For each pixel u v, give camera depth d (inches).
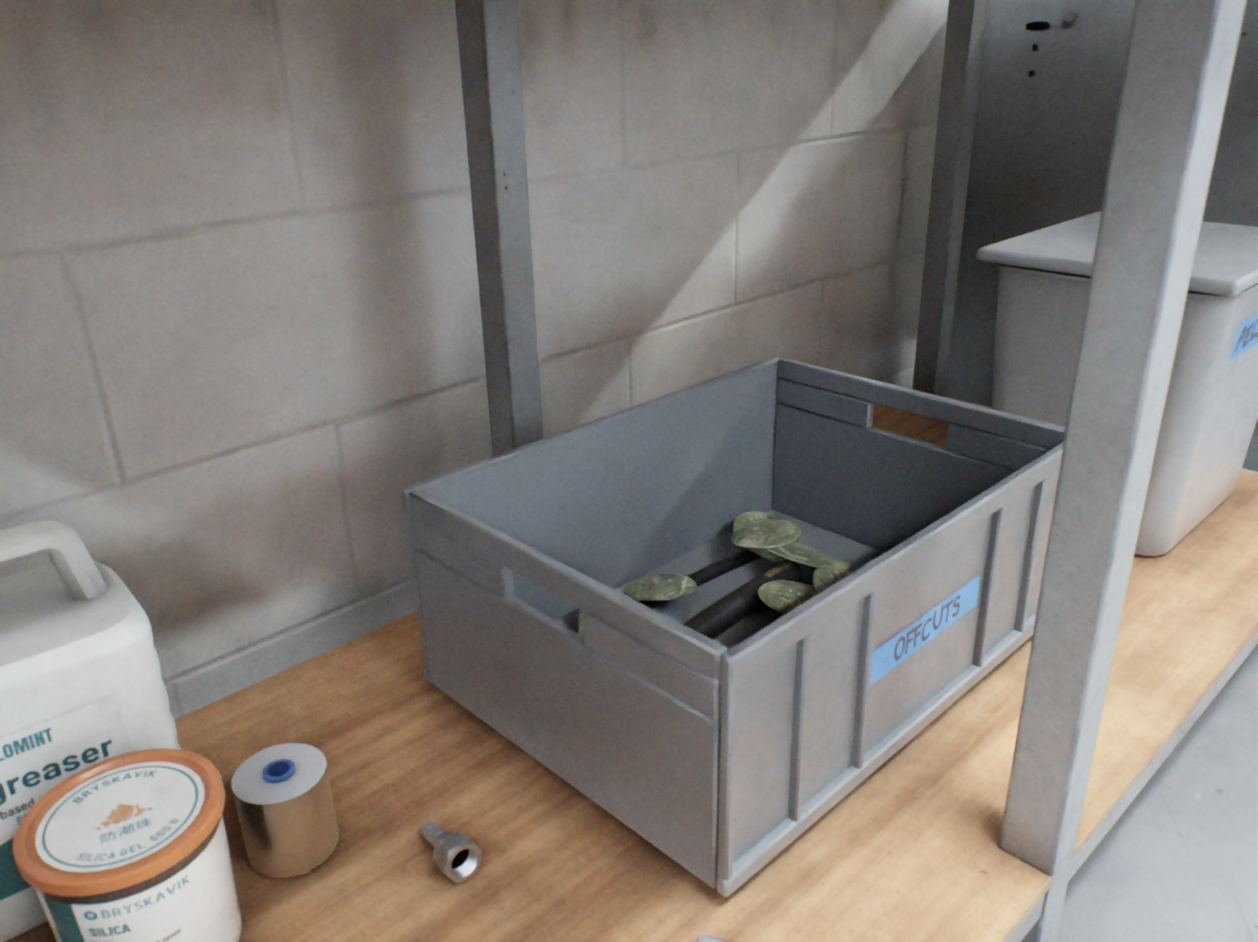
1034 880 27.10
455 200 39.46
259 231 34.34
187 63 31.30
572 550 38.63
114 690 25.79
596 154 43.84
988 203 63.94
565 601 39.15
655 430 40.12
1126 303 21.38
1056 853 26.94
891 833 28.81
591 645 27.27
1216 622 38.50
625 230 46.28
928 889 26.91
